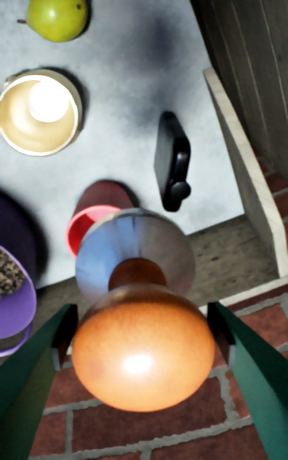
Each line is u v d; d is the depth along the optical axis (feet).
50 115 1.348
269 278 1.410
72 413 1.359
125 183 1.620
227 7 1.602
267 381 0.205
